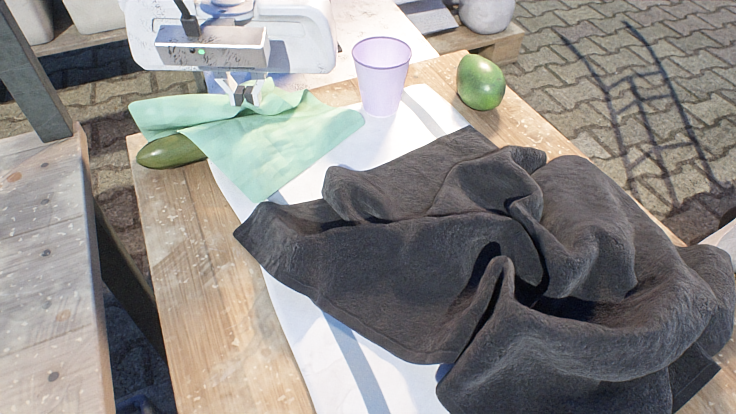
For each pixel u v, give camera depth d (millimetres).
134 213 1472
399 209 475
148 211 483
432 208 452
